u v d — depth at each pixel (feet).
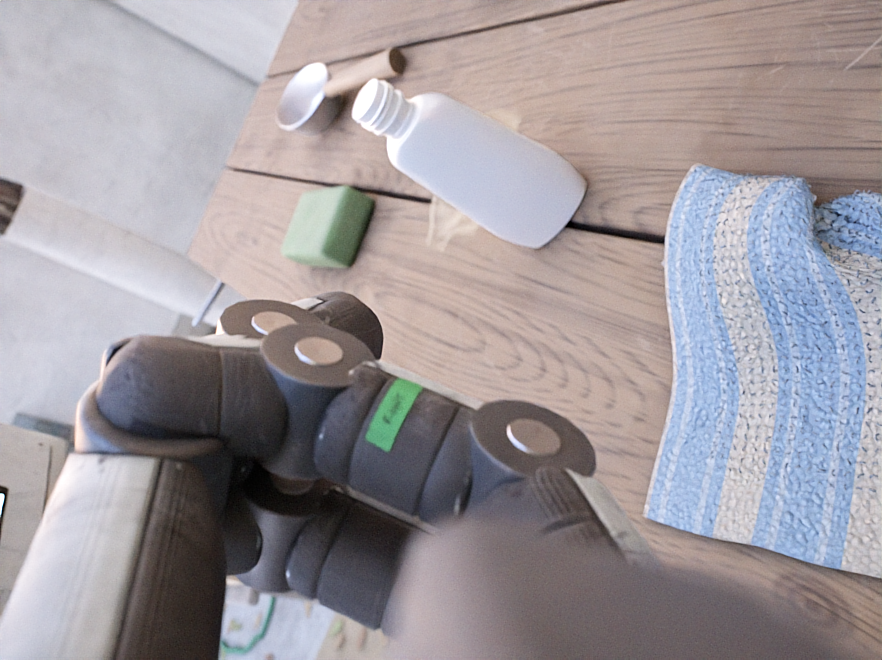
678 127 1.262
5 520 1.484
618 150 1.366
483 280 1.567
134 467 0.380
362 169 2.299
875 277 0.808
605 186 1.360
